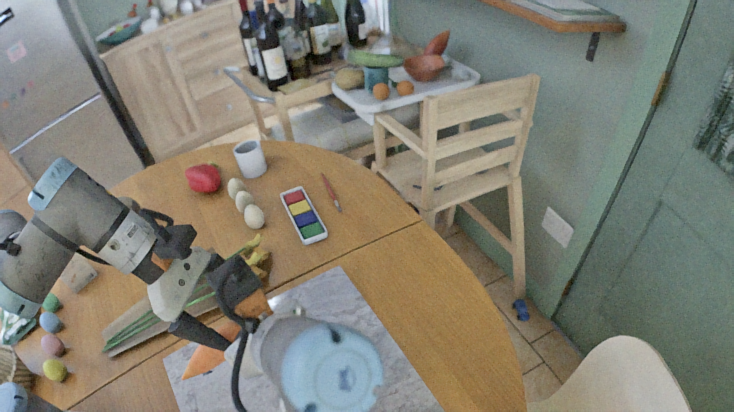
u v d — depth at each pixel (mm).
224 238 831
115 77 1530
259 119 1359
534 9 596
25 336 770
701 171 701
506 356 685
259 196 881
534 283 1537
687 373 1071
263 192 886
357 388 248
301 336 240
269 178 907
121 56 1449
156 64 1610
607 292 1224
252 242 757
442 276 757
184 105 1918
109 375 710
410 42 1160
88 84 1348
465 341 699
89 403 688
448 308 728
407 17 1182
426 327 714
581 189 1067
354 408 251
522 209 1231
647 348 645
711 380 994
